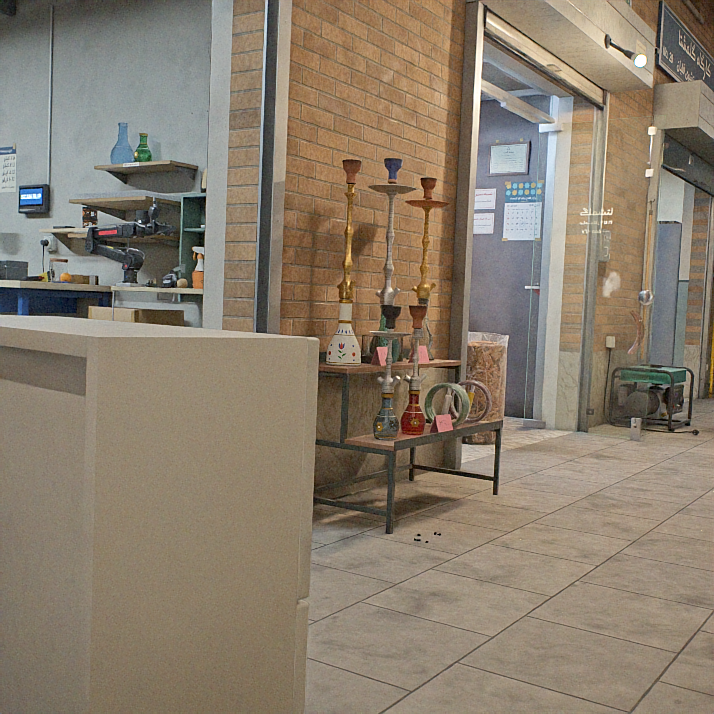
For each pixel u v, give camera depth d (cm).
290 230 333.4
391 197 361.7
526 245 671.1
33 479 115.9
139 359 104.6
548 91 593.7
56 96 522.8
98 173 504.1
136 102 485.3
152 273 482.0
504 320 682.9
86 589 103.2
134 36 484.8
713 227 897.4
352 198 337.2
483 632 222.9
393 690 187.0
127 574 105.6
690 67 784.6
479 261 693.3
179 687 112.4
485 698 185.0
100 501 102.3
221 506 115.1
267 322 323.5
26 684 118.2
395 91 387.8
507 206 678.8
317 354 125.2
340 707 178.0
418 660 203.4
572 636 222.8
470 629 224.6
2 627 123.0
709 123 718.6
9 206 550.7
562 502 380.6
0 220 556.2
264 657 122.4
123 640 105.9
